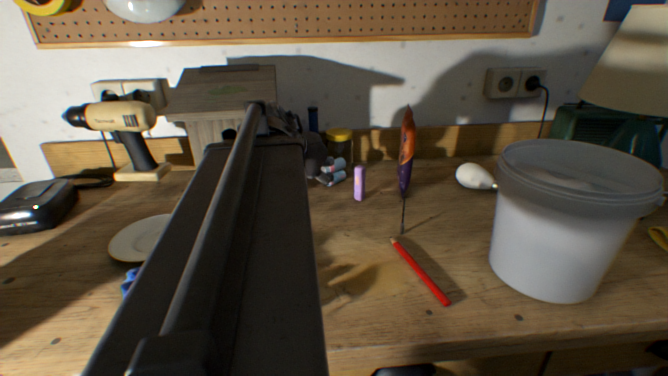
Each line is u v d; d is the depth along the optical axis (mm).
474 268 555
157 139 868
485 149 968
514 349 459
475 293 507
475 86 910
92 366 126
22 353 428
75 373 403
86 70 803
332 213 711
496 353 460
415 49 851
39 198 678
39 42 745
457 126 928
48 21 731
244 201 227
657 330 471
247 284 162
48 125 853
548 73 912
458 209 718
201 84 661
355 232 649
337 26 789
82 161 874
